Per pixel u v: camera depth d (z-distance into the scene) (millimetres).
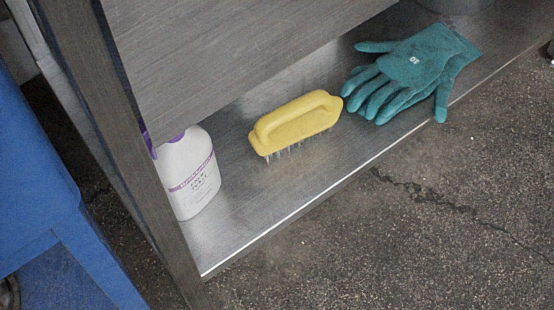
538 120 1347
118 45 493
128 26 485
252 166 1069
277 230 1035
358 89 1103
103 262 738
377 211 1249
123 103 573
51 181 552
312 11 627
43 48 1162
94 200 1258
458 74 1157
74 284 964
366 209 1251
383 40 1193
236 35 580
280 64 660
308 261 1201
